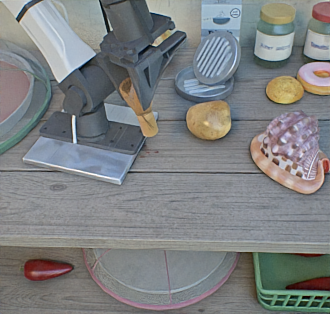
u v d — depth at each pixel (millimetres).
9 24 1044
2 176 737
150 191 693
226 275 1062
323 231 618
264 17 875
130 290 1012
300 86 839
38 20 639
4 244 659
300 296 930
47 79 928
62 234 639
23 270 1090
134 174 724
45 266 1081
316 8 877
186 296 1008
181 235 626
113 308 1031
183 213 656
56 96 907
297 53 983
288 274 1068
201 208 662
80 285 1082
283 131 664
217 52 863
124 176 716
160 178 713
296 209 650
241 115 825
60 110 869
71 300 1053
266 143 686
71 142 771
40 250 1167
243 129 795
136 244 635
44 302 1053
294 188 669
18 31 1056
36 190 709
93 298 1054
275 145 667
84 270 1113
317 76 858
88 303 1045
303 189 664
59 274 1083
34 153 757
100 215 662
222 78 847
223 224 637
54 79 958
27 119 814
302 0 955
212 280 1072
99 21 1023
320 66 883
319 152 721
